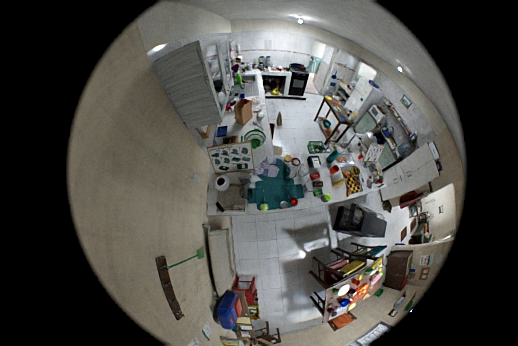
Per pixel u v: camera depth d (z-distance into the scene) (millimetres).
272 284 1331
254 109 1543
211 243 787
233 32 1353
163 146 473
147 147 348
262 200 1051
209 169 1159
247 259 1525
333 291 726
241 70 2028
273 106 2980
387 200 1778
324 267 1133
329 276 1032
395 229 1564
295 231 1746
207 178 1101
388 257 1174
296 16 697
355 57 1708
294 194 1083
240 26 1228
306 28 1267
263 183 1118
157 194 409
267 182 1123
